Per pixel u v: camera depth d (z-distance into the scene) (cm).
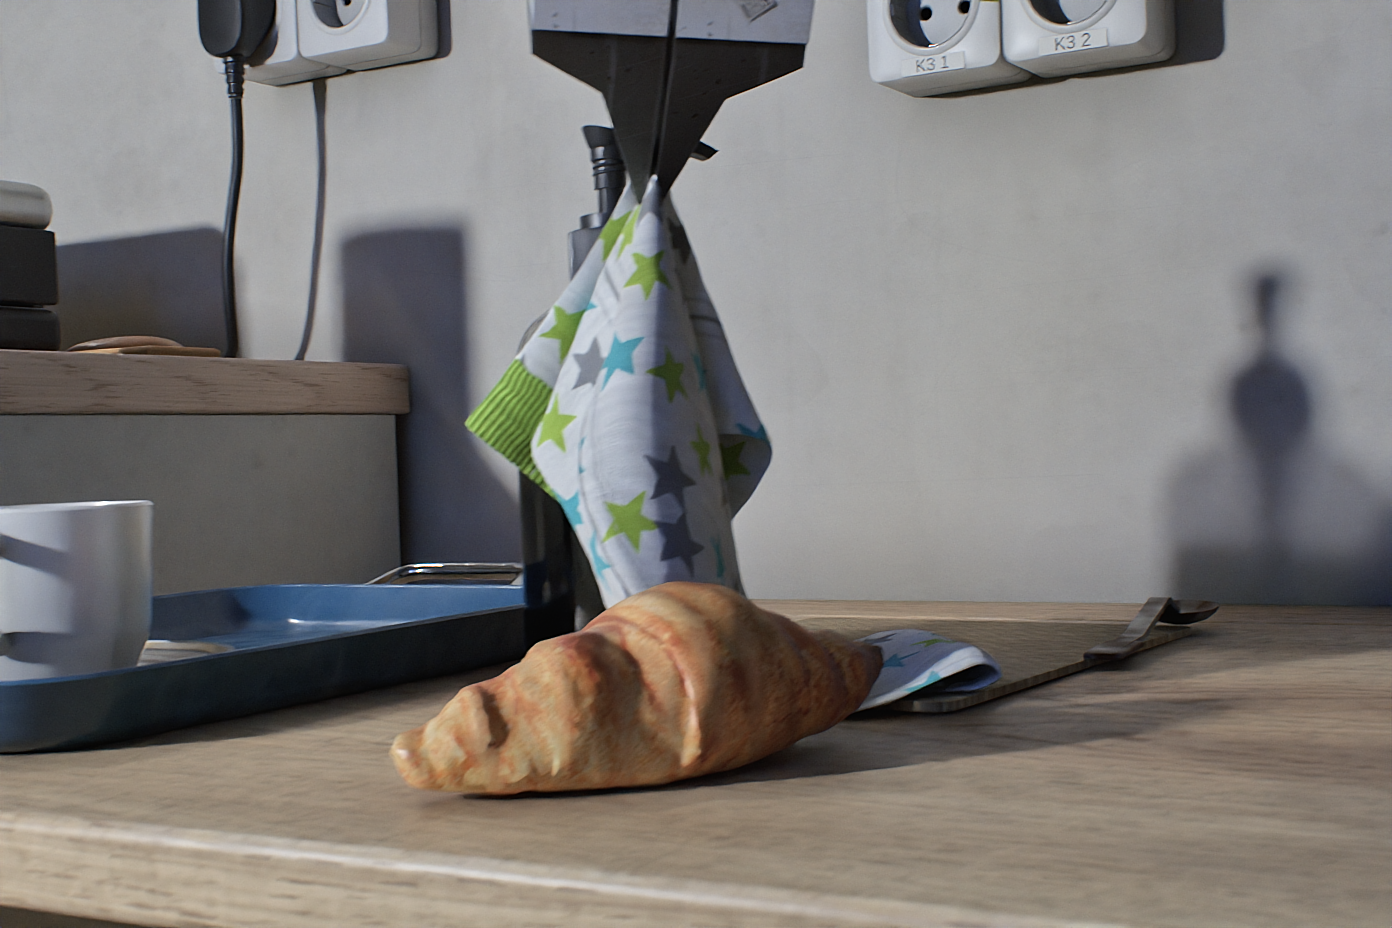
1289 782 38.7
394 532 99.7
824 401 88.1
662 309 51.3
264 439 91.3
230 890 37.4
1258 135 77.3
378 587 79.0
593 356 54.0
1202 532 78.9
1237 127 77.7
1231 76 77.8
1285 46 76.6
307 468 93.9
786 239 89.0
